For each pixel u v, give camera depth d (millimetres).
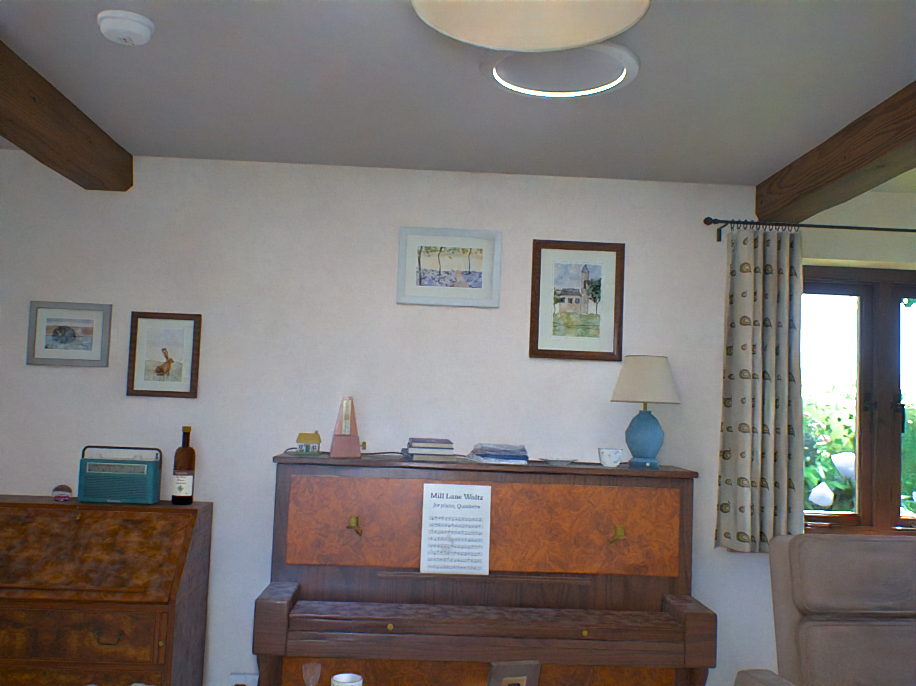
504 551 3044
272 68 2482
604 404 3452
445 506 3037
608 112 2737
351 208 3469
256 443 3391
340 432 3171
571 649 2761
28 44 2379
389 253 3462
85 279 3411
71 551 2978
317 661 2977
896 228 3448
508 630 2760
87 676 2854
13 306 3393
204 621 3285
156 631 2872
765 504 3304
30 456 3356
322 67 2460
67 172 3165
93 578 2911
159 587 2901
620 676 3011
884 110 2539
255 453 3388
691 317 3489
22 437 3360
